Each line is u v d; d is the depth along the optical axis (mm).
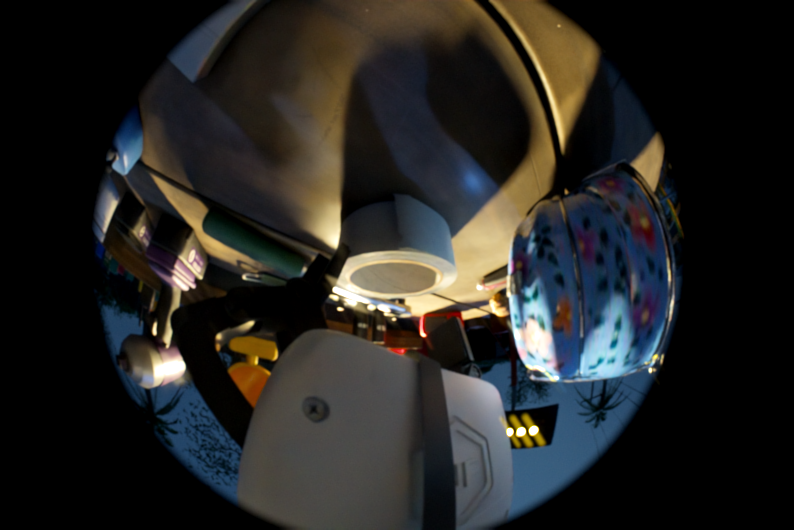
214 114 55
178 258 133
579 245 52
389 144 95
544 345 60
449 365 97
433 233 127
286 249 204
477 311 545
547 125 64
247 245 152
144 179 57
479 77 53
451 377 51
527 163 92
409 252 114
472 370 86
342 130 86
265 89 55
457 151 95
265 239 170
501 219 148
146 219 103
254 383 360
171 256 120
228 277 363
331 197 133
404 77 59
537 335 66
